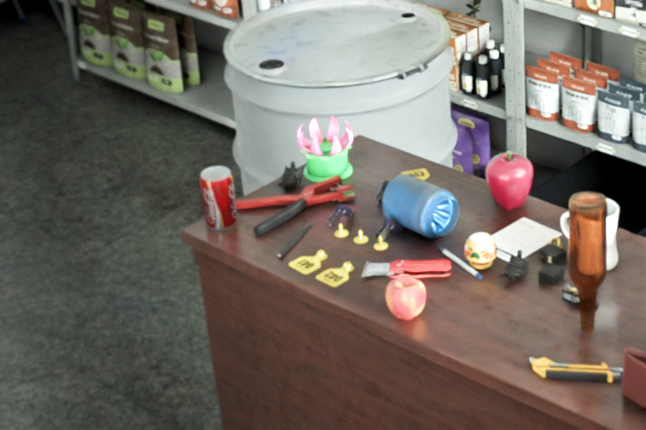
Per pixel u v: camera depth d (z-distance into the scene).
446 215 3.020
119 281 4.572
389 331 2.714
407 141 3.960
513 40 4.343
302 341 2.959
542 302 2.778
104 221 4.916
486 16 4.936
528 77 4.408
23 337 4.288
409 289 2.702
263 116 3.911
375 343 2.792
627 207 4.708
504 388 2.565
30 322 4.362
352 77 3.887
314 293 2.823
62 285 4.552
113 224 4.897
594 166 4.680
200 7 5.278
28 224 4.903
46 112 5.699
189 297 4.485
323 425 3.023
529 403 2.538
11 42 6.356
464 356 2.625
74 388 4.058
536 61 4.793
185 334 4.303
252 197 3.168
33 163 5.308
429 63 3.947
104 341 4.271
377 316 2.747
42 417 3.934
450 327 2.709
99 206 5.010
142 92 5.847
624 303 2.768
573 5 4.185
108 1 5.712
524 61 4.795
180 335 4.298
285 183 3.183
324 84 3.796
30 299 4.478
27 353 4.213
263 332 3.039
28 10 6.698
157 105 5.734
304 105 3.834
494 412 2.654
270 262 2.926
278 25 4.224
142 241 4.793
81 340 4.275
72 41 5.882
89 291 4.519
